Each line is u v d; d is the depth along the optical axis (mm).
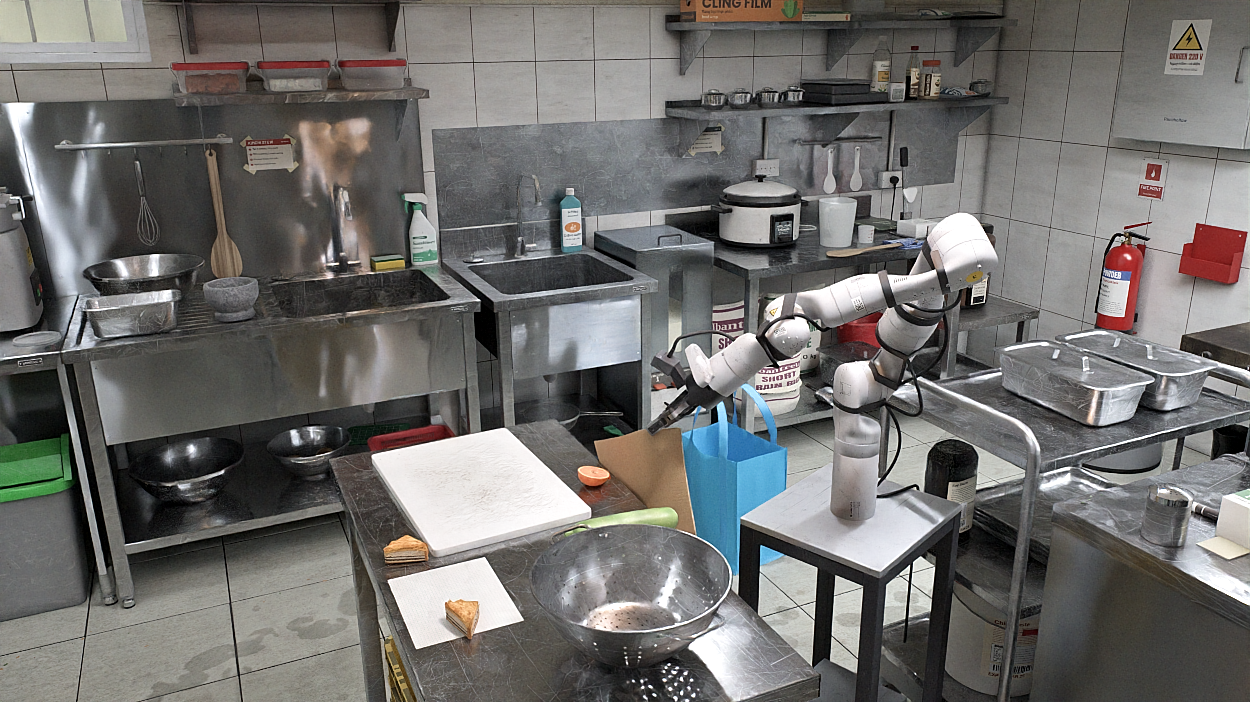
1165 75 3795
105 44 3199
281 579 3160
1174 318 4057
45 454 2898
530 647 1391
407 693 1974
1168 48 3768
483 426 3862
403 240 3721
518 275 3827
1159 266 4086
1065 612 1817
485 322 3516
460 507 1775
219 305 2956
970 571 2137
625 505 1808
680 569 1458
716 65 4090
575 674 1332
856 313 1625
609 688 1303
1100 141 4260
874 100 4141
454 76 3640
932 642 2150
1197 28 3654
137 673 2704
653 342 3793
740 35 4098
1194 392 2150
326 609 2992
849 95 4080
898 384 1864
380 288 3606
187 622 2935
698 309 3839
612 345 3479
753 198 3902
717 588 1381
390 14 3405
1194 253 3933
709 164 4207
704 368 1689
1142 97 3896
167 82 3246
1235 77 3515
